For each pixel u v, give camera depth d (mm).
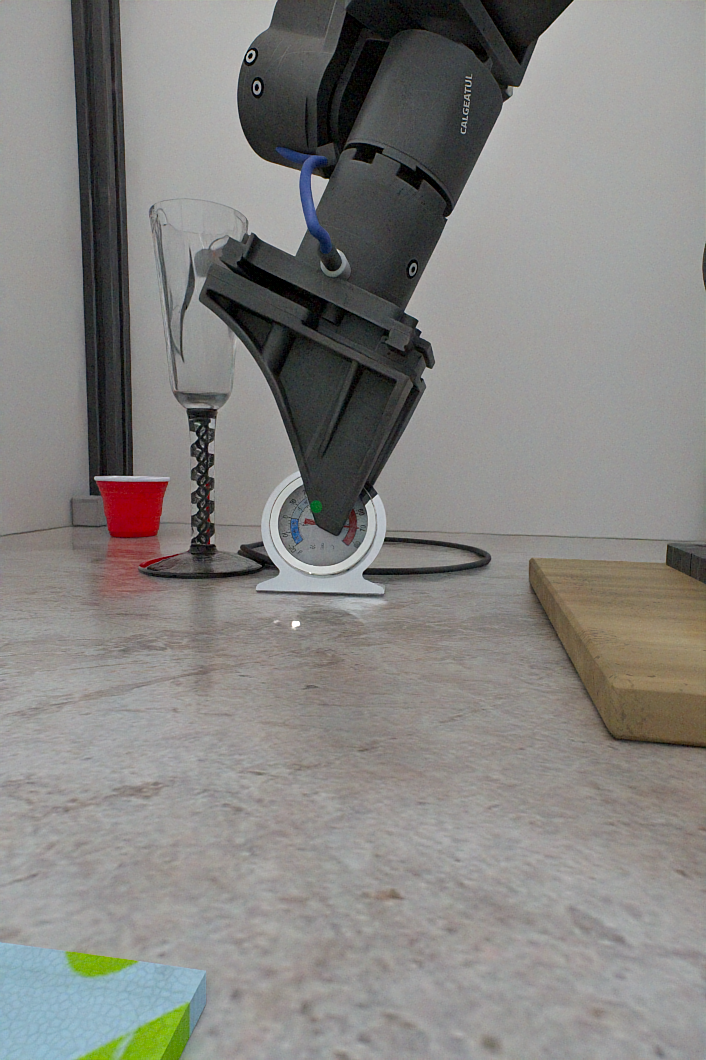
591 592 241
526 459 570
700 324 537
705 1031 71
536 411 565
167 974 71
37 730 144
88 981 71
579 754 136
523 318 560
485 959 79
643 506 558
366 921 85
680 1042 69
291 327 274
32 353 531
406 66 269
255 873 95
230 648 208
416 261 289
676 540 556
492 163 553
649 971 79
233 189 593
